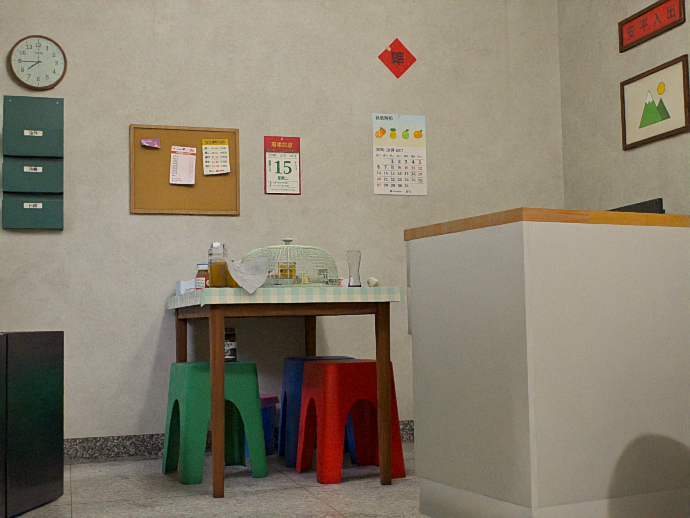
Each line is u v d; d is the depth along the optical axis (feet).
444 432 9.252
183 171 14.678
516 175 16.488
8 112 13.975
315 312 11.188
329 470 11.458
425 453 9.575
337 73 15.612
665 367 8.798
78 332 14.065
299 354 15.070
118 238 14.342
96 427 14.045
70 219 14.148
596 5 15.737
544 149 16.694
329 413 11.570
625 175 14.909
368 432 12.866
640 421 8.608
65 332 14.009
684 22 13.491
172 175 14.616
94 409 14.055
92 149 14.320
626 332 8.606
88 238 14.207
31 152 13.912
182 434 11.802
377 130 15.741
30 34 14.165
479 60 16.430
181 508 10.129
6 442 9.665
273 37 15.321
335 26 15.662
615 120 15.184
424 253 9.647
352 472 12.301
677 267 8.960
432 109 16.089
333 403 11.605
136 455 14.186
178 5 14.883
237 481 11.773
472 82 16.358
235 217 14.915
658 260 8.853
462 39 16.359
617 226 8.647
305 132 15.370
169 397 12.516
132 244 14.399
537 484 8.022
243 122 15.066
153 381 14.346
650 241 8.823
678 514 8.743
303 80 15.424
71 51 14.330
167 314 14.483
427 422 9.547
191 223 14.696
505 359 8.351
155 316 14.425
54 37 14.269
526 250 8.144
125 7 14.627
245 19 15.200
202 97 14.893
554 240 8.294
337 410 11.610
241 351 14.790
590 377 8.373
